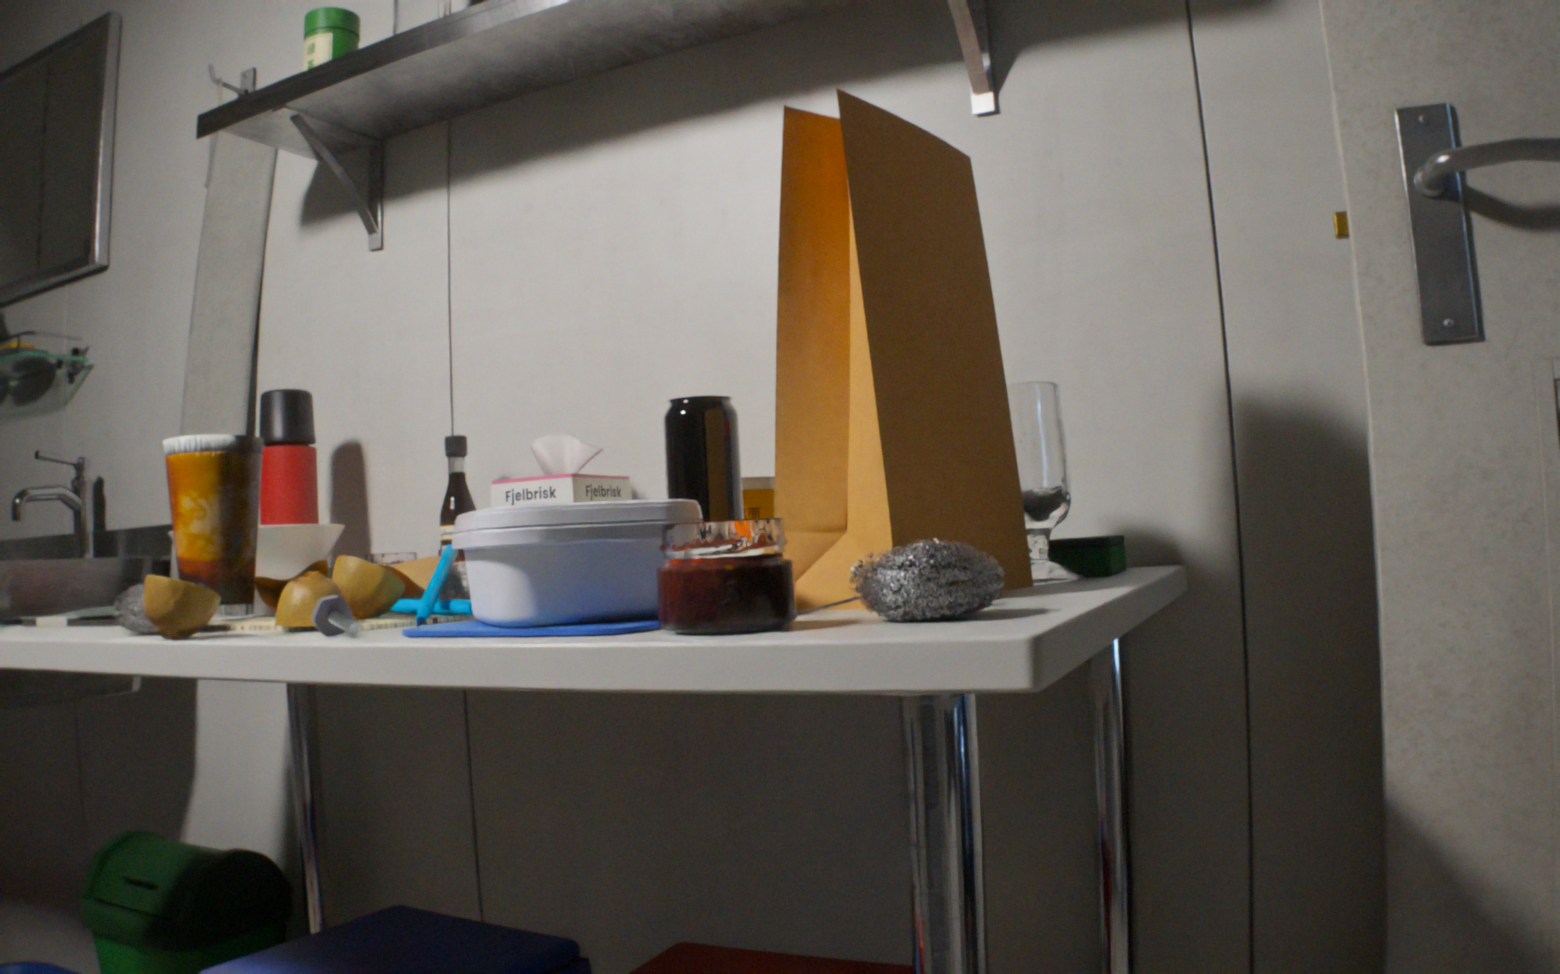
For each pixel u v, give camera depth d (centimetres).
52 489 167.2
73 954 184.0
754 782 127.0
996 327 89.2
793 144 77.5
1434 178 78.0
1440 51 81.5
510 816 141.0
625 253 135.2
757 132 128.3
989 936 115.5
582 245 137.9
